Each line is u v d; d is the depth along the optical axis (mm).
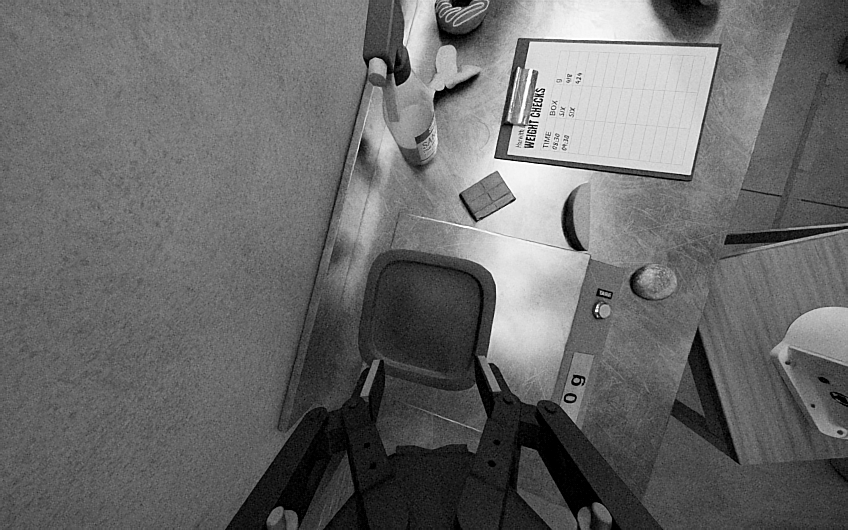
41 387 131
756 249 414
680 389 1107
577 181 381
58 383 137
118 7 122
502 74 403
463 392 346
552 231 386
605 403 370
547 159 386
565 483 88
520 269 334
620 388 366
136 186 147
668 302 357
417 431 422
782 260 387
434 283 228
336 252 383
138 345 170
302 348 376
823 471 1012
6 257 110
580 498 80
